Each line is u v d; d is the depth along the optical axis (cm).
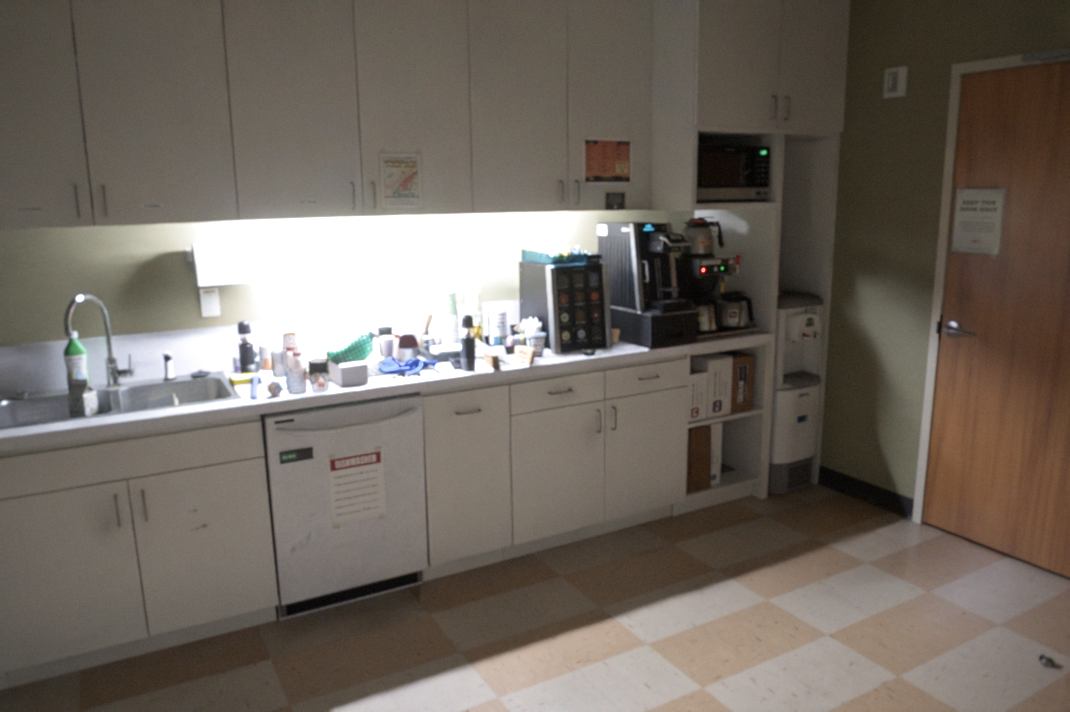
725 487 402.6
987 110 332.5
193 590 276.4
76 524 253.7
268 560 288.3
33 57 251.3
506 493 335.3
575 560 351.4
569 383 341.7
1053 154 311.2
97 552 258.3
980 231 341.6
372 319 354.5
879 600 312.3
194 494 271.0
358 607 312.8
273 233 328.4
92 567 258.3
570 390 338.9
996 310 339.5
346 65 301.8
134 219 274.6
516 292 391.3
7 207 255.0
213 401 276.2
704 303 385.5
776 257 392.4
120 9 261.1
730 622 298.6
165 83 272.0
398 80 312.9
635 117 372.2
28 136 254.5
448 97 324.6
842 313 412.3
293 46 291.0
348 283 348.2
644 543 367.4
